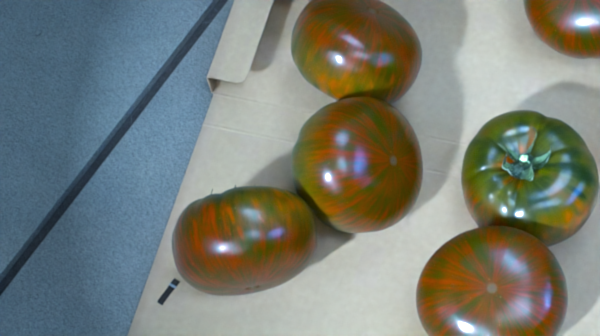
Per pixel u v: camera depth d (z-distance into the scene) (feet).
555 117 2.676
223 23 2.766
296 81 2.706
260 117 2.671
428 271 2.355
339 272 2.532
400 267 2.537
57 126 2.661
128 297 2.512
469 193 2.470
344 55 2.482
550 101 2.691
